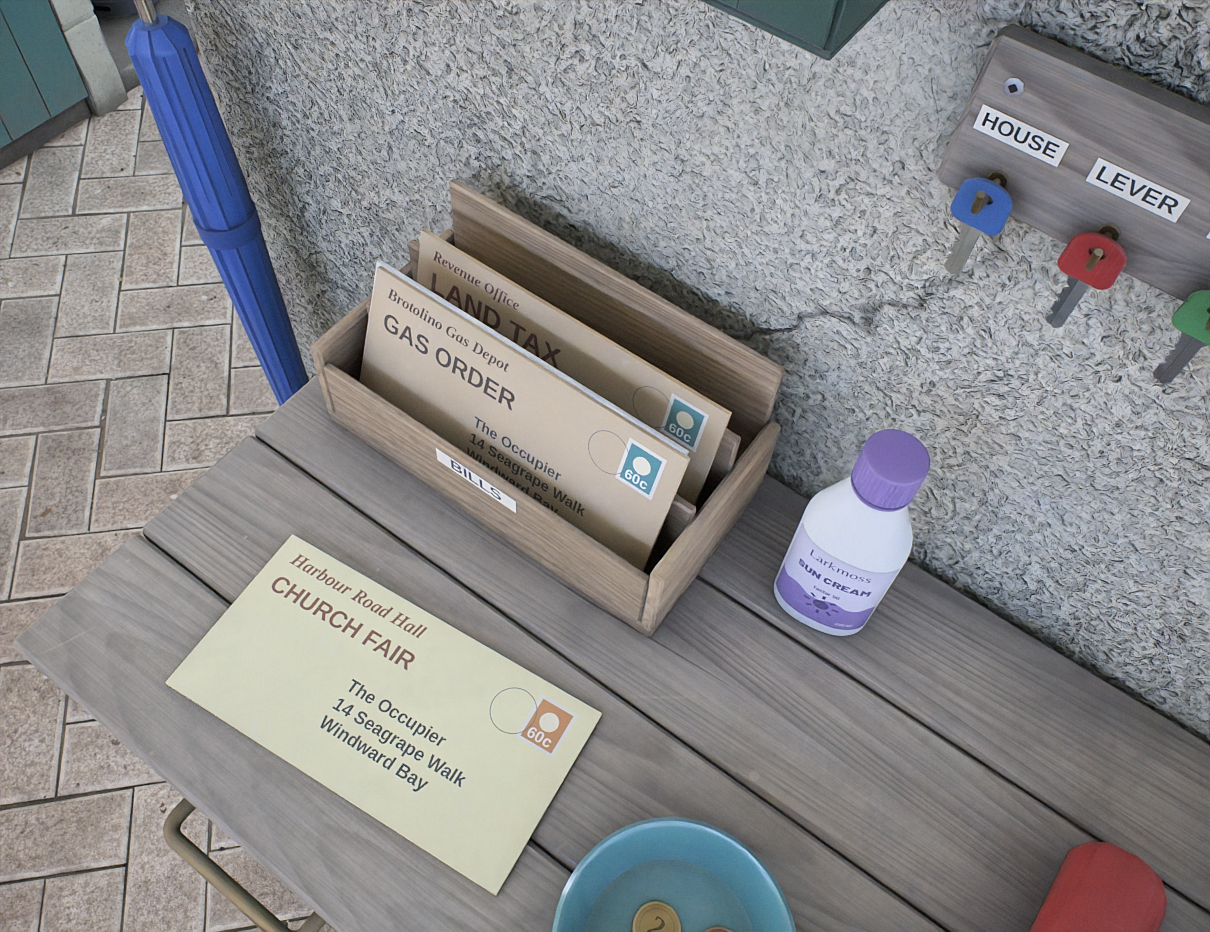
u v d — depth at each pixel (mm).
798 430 636
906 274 500
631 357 566
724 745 570
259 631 585
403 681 575
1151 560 534
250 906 593
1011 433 531
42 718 1406
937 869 541
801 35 322
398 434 619
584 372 592
